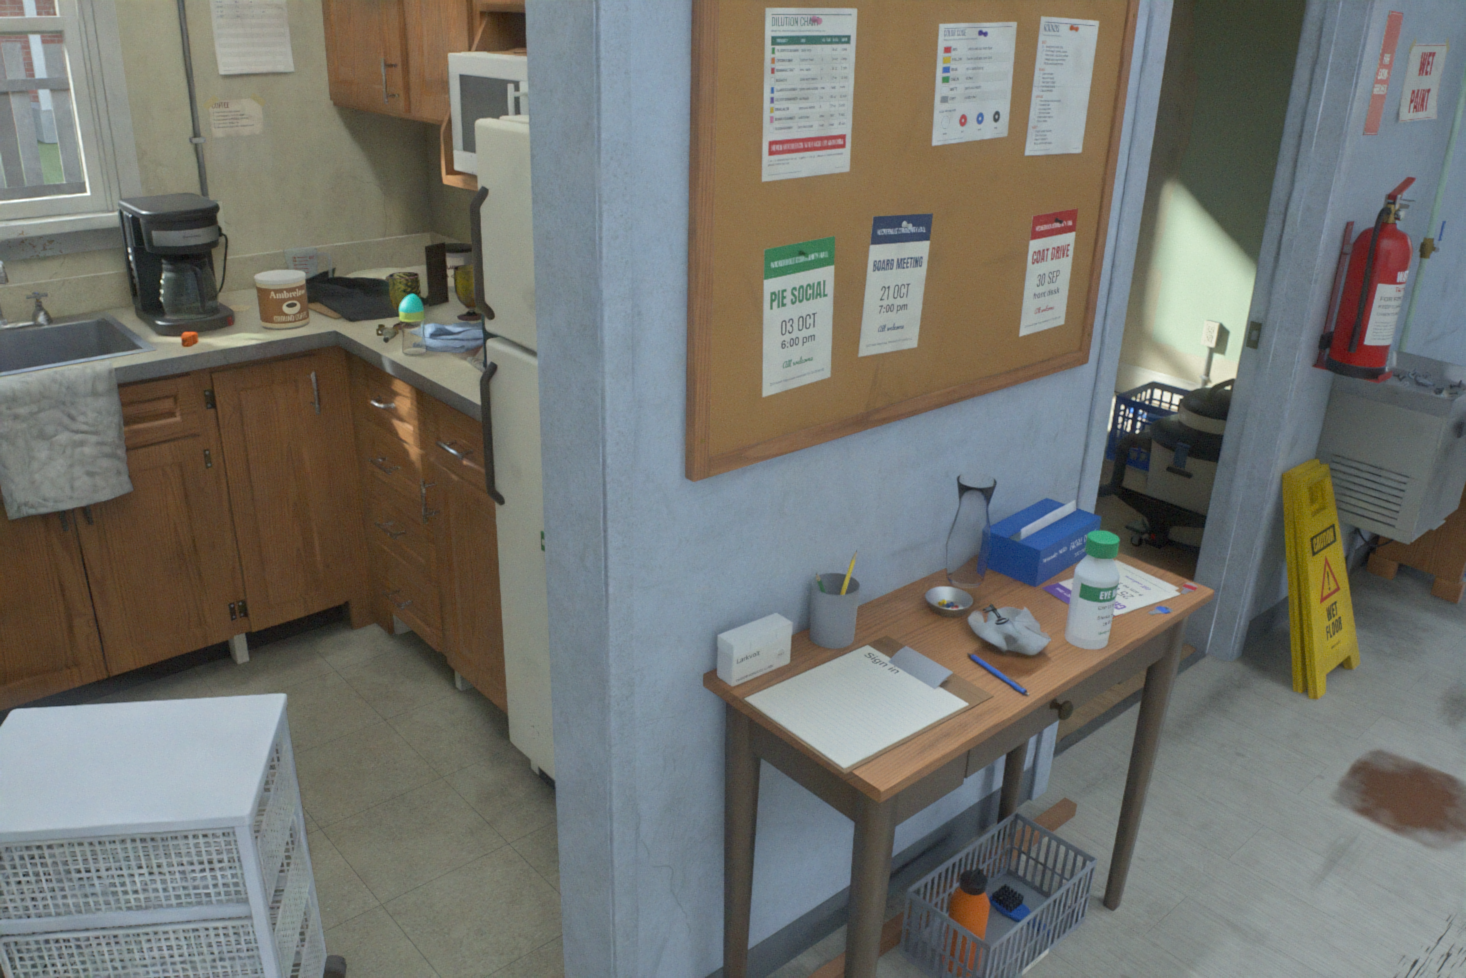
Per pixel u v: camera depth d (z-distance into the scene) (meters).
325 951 2.138
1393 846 2.608
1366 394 3.159
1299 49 2.796
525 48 2.533
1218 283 5.203
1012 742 1.830
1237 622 3.309
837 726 1.678
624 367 1.500
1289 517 3.149
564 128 1.415
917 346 1.889
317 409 3.014
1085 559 1.886
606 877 1.825
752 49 1.470
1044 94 1.902
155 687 3.056
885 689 1.773
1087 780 2.819
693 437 1.610
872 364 1.827
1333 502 3.241
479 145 2.142
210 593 3.019
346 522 3.246
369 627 3.390
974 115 1.800
